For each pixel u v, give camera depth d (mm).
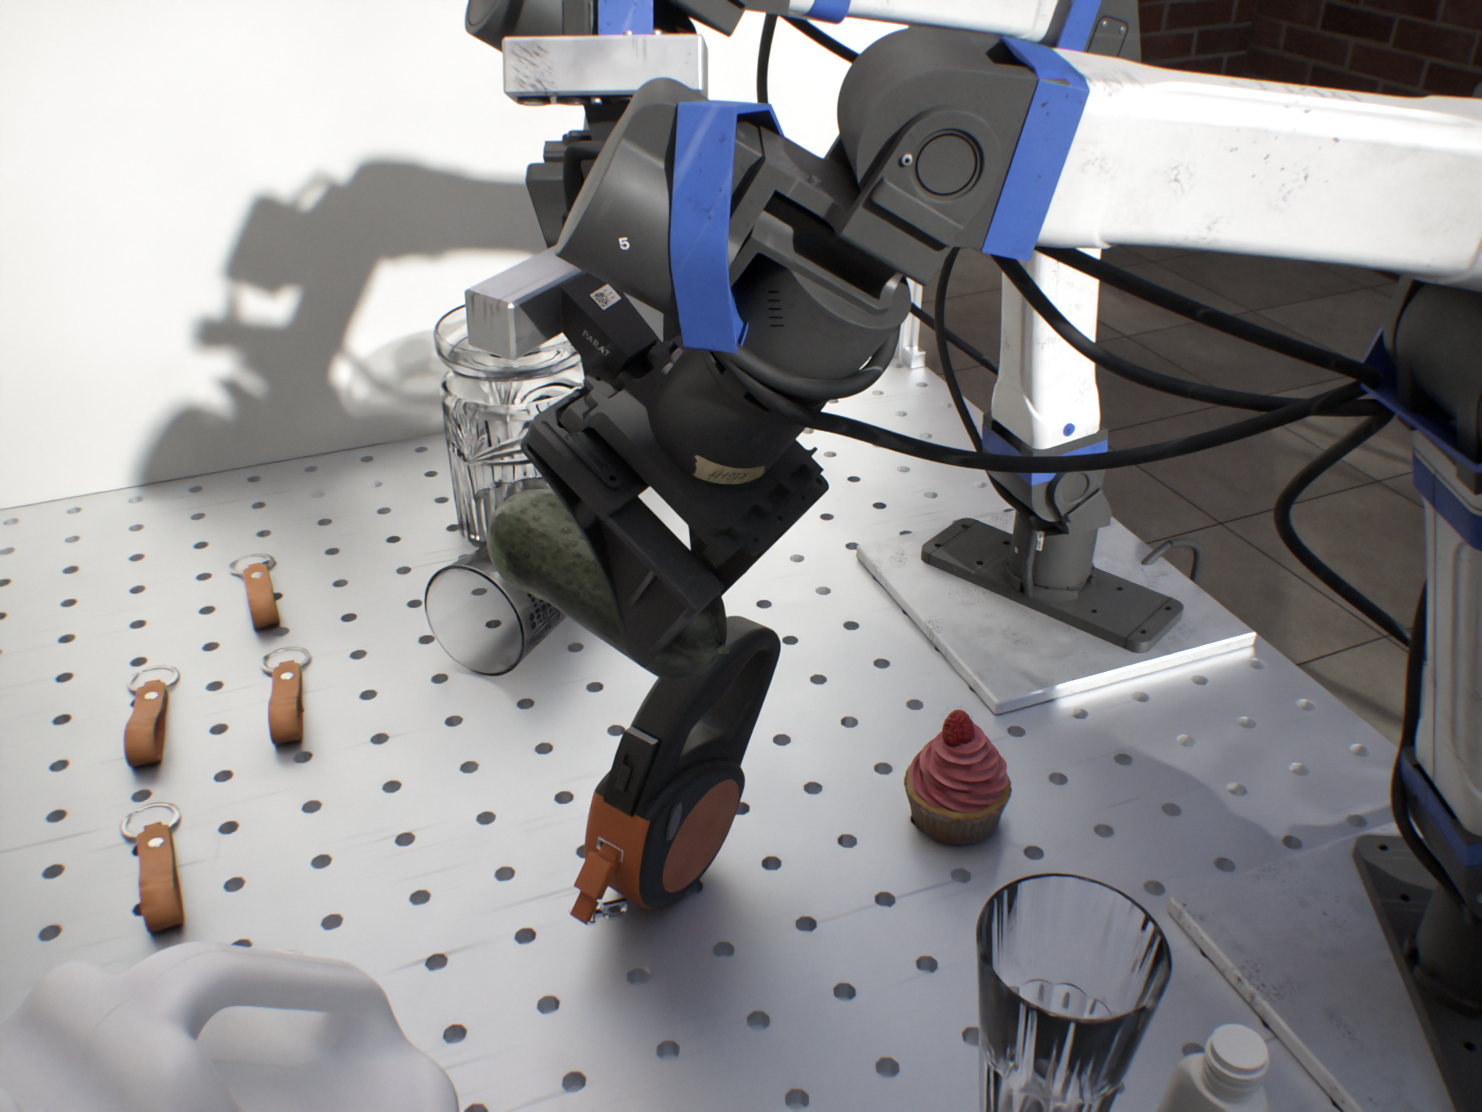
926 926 762
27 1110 382
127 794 858
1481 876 619
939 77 415
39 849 817
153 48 1031
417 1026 705
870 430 515
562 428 530
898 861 805
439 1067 485
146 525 1144
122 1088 378
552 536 624
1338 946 732
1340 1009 697
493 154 1170
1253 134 437
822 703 934
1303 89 458
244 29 1048
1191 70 3813
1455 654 575
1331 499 2583
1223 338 3248
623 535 526
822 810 843
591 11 658
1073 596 1002
